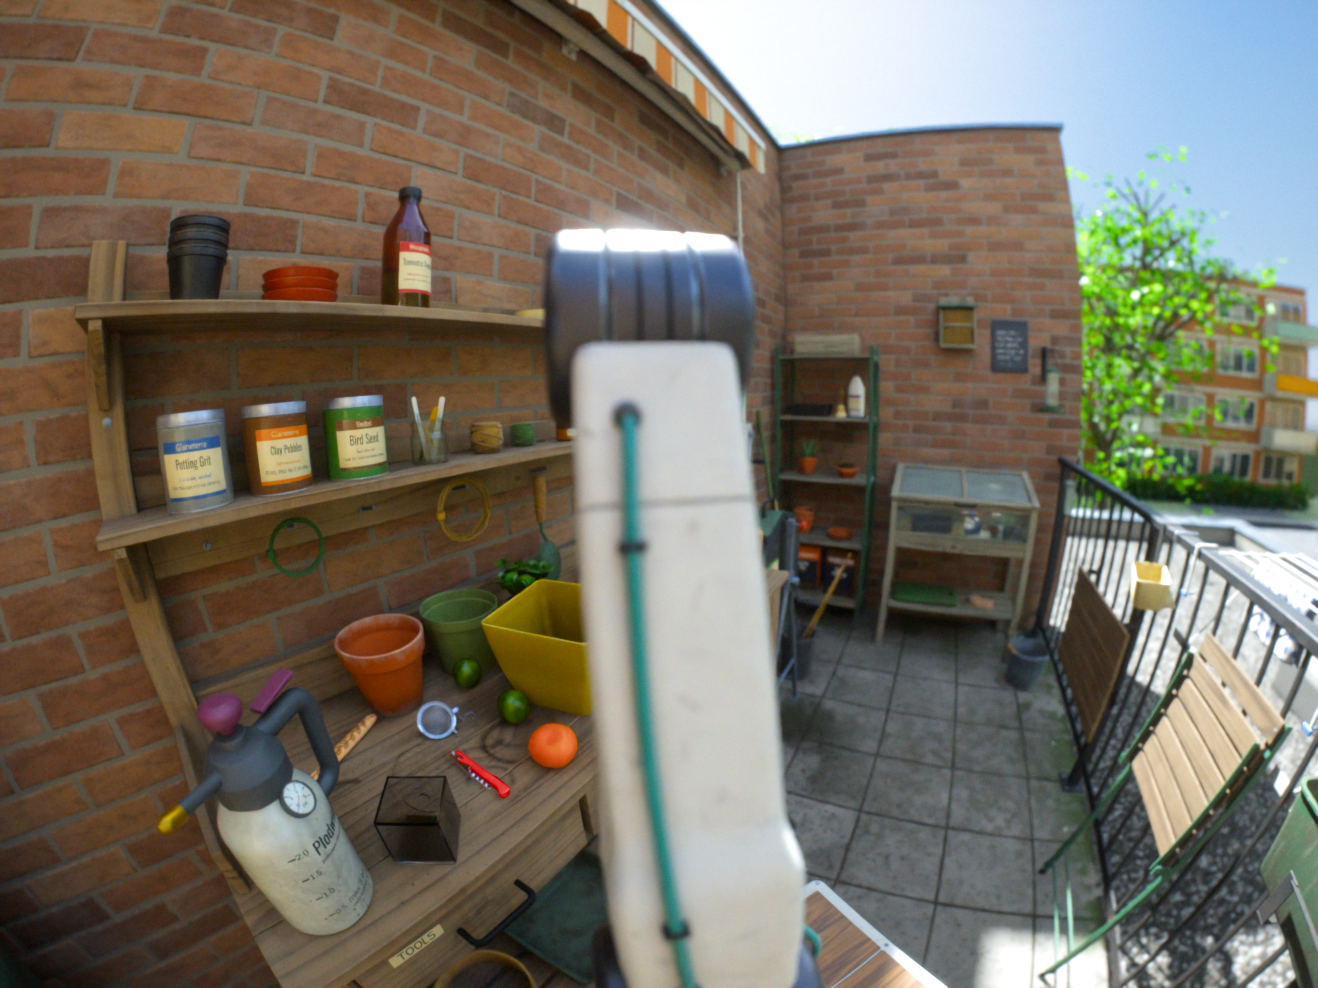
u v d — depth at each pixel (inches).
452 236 33.92
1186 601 81.98
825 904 14.60
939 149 83.82
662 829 5.90
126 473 14.17
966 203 83.69
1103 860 27.49
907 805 49.12
